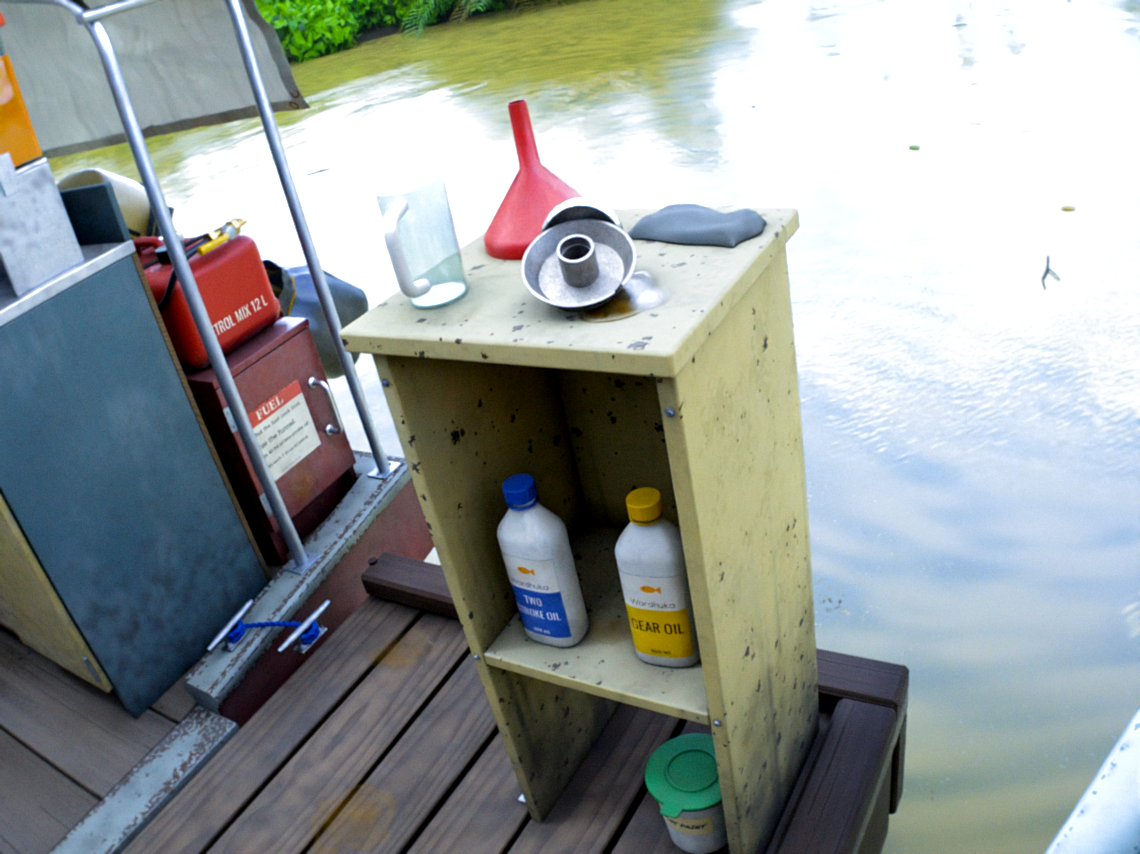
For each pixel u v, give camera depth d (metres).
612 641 0.996
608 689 0.937
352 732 1.383
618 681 0.942
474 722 1.357
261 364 1.693
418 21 18.510
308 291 2.563
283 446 1.760
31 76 2.044
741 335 0.798
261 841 1.219
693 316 0.701
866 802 1.065
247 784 1.319
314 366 1.811
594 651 0.988
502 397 1.005
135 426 1.443
